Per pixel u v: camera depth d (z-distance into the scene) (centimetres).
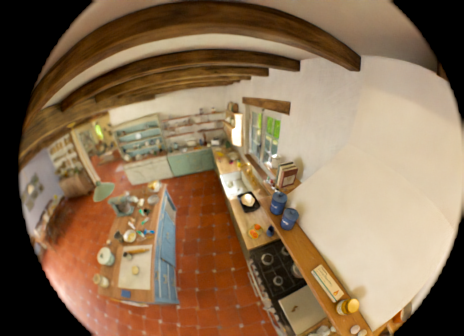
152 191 200.8
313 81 79.6
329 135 81.0
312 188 64.0
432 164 11.7
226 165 291.5
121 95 123.0
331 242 49.2
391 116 24.1
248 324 102.2
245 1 19.7
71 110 44.8
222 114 395.1
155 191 213.3
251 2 20.1
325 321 52.9
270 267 116.7
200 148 377.2
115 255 101.4
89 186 298.0
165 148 365.0
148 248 122.9
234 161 306.4
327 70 64.4
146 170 355.6
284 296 88.0
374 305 16.5
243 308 124.5
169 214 231.5
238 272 175.2
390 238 24.2
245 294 143.7
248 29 26.5
